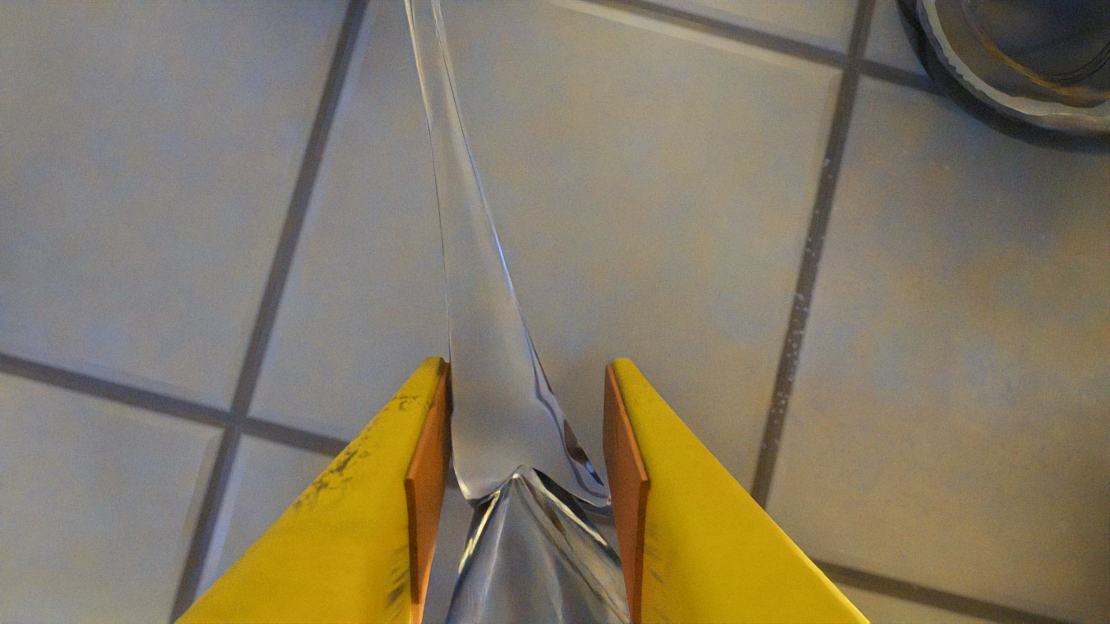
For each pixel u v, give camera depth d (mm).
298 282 184
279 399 181
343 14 191
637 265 188
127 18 188
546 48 192
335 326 184
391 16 191
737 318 188
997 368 189
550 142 190
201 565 177
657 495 102
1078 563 186
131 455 179
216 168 186
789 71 194
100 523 177
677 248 189
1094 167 195
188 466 179
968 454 187
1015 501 186
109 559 176
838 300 189
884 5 197
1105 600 185
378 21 191
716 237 189
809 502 184
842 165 192
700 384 186
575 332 186
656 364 186
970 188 193
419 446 115
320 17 190
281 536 88
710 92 193
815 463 185
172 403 180
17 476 177
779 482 184
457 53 191
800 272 189
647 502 106
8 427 178
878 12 197
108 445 179
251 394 181
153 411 180
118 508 178
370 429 118
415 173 188
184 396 181
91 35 188
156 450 179
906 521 185
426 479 117
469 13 192
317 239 185
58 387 180
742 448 185
